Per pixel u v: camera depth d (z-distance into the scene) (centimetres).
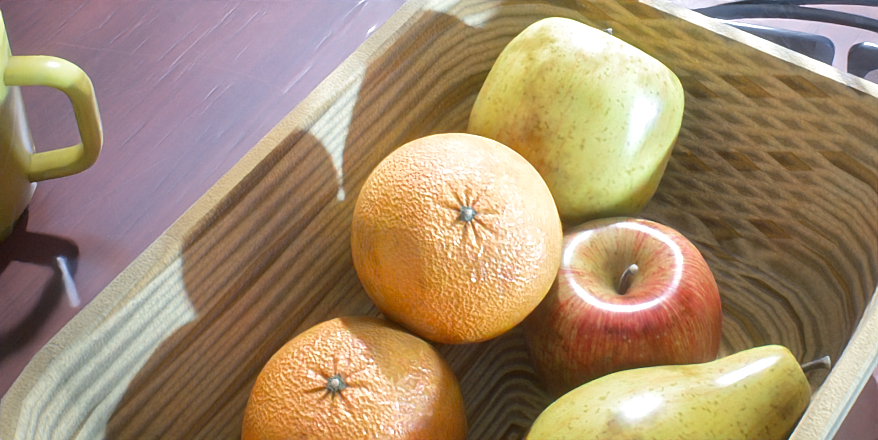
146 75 77.3
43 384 54.0
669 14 66.6
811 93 64.4
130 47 78.7
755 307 66.5
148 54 78.4
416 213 56.3
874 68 73.0
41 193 72.1
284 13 80.4
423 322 57.2
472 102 70.3
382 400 55.3
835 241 65.9
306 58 78.1
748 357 57.4
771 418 56.1
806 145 65.4
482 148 58.2
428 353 57.6
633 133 62.3
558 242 58.5
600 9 68.1
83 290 68.2
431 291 56.2
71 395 55.2
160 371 58.4
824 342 65.3
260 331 62.3
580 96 62.0
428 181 56.7
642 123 62.5
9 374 65.2
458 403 57.6
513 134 62.4
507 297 56.8
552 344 59.7
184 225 58.7
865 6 80.4
